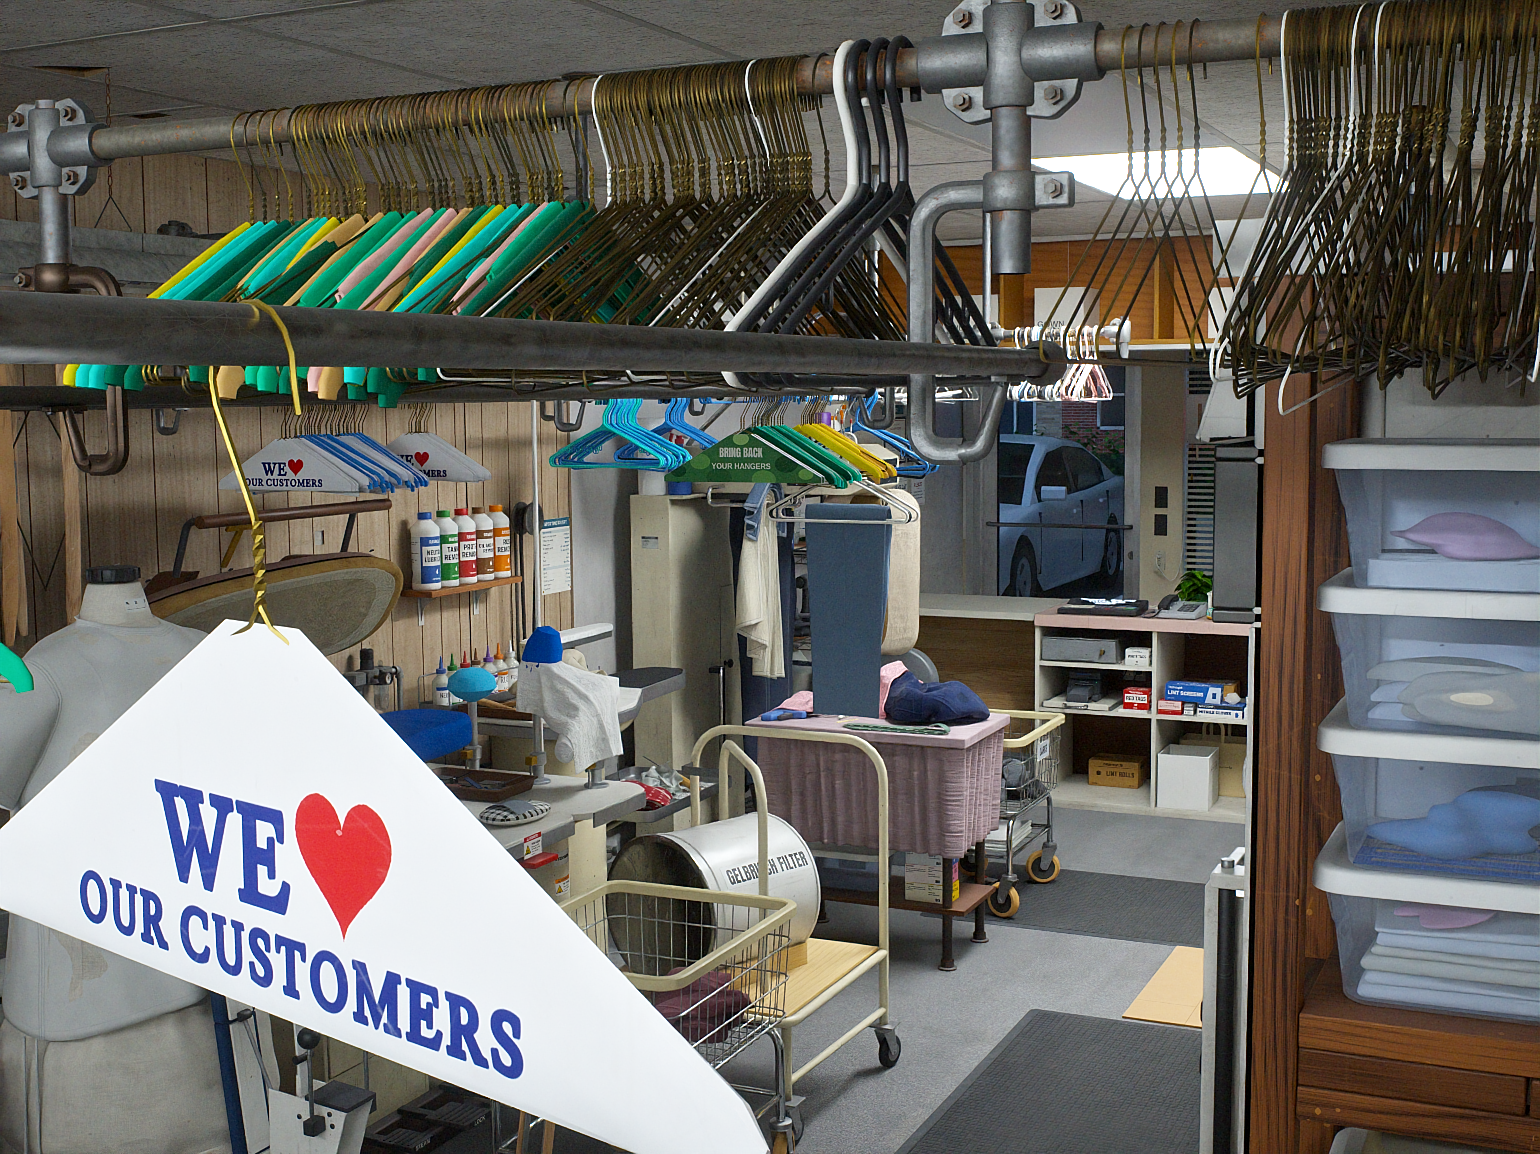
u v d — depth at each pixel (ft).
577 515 21.111
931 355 3.499
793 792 19.231
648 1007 1.495
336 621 15.064
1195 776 25.280
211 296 4.521
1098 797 26.215
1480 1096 4.566
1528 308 4.055
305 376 4.072
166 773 1.967
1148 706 25.502
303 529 16.692
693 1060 1.461
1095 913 20.740
